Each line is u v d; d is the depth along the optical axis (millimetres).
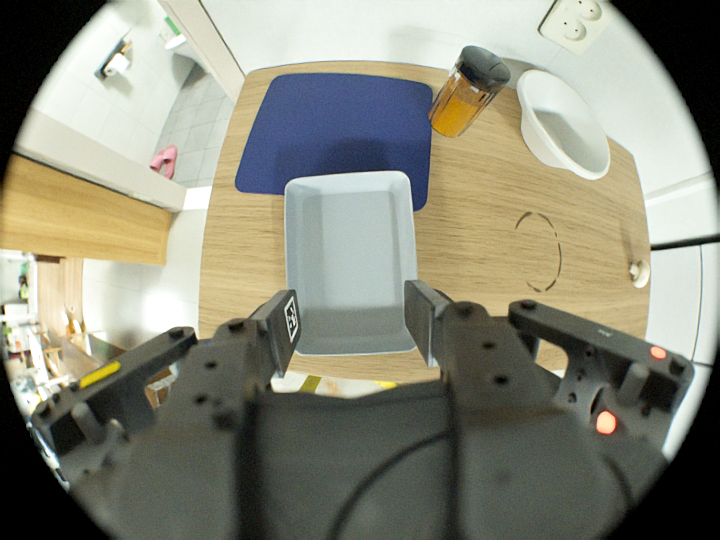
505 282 238
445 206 243
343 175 217
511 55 189
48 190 282
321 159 246
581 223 236
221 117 1108
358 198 239
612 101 161
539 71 176
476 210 242
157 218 981
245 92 259
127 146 870
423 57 239
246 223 250
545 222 239
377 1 152
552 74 188
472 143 245
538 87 196
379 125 246
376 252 237
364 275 237
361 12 171
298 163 247
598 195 236
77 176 429
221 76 260
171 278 1076
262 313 73
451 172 245
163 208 1013
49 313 1151
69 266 1138
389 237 237
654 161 201
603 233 234
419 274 242
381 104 247
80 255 505
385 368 239
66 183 370
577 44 107
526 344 53
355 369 240
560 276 235
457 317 57
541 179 241
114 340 1081
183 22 128
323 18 181
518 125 245
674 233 415
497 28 153
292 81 253
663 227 438
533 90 200
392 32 201
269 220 249
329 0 152
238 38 193
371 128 246
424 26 183
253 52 227
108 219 647
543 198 240
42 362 708
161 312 1071
